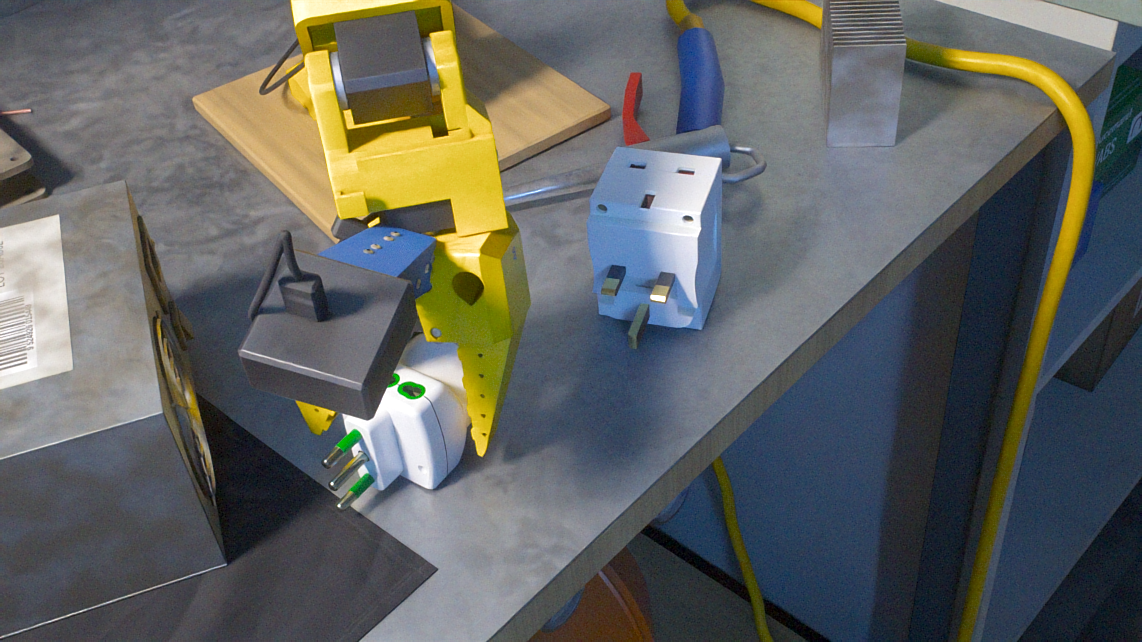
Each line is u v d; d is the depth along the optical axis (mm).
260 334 394
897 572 1192
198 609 488
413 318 418
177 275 640
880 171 662
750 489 1282
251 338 393
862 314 610
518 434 543
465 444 541
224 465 541
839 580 1264
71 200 540
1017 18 792
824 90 703
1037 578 1358
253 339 393
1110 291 1115
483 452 517
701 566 1436
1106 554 1506
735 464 1275
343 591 489
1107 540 1520
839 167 667
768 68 743
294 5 439
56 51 816
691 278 555
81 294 493
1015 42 742
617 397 555
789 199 650
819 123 698
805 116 704
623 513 510
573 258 628
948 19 767
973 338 862
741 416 555
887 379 1053
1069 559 1373
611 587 1039
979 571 960
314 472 536
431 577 492
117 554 477
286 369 389
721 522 1355
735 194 656
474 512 513
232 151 719
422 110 449
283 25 822
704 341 577
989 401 885
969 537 984
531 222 652
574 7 813
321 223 652
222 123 723
